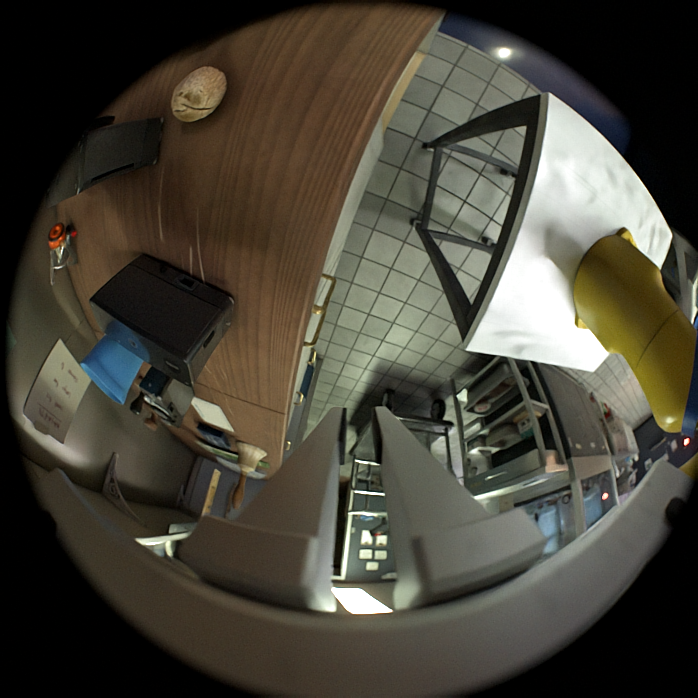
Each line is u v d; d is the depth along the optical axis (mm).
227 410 316
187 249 120
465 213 774
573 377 1464
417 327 1286
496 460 1211
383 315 1248
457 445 2624
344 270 1062
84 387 192
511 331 273
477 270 969
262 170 85
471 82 290
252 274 138
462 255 927
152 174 68
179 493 652
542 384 1056
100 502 151
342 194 102
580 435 856
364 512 2333
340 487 5709
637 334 99
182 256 124
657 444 1683
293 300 153
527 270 203
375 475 3023
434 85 350
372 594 2207
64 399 128
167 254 121
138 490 367
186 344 110
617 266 118
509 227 191
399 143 589
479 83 282
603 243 133
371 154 321
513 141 457
